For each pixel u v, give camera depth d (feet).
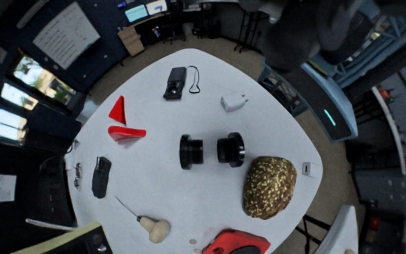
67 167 0.390
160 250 0.230
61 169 0.354
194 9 3.241
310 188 0.262
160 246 0.245
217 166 0.420
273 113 0.493
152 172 0.430
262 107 0.516
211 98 0.566
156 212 0.342
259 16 2.163
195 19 5.354
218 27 4.522
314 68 0.307
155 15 3.622
